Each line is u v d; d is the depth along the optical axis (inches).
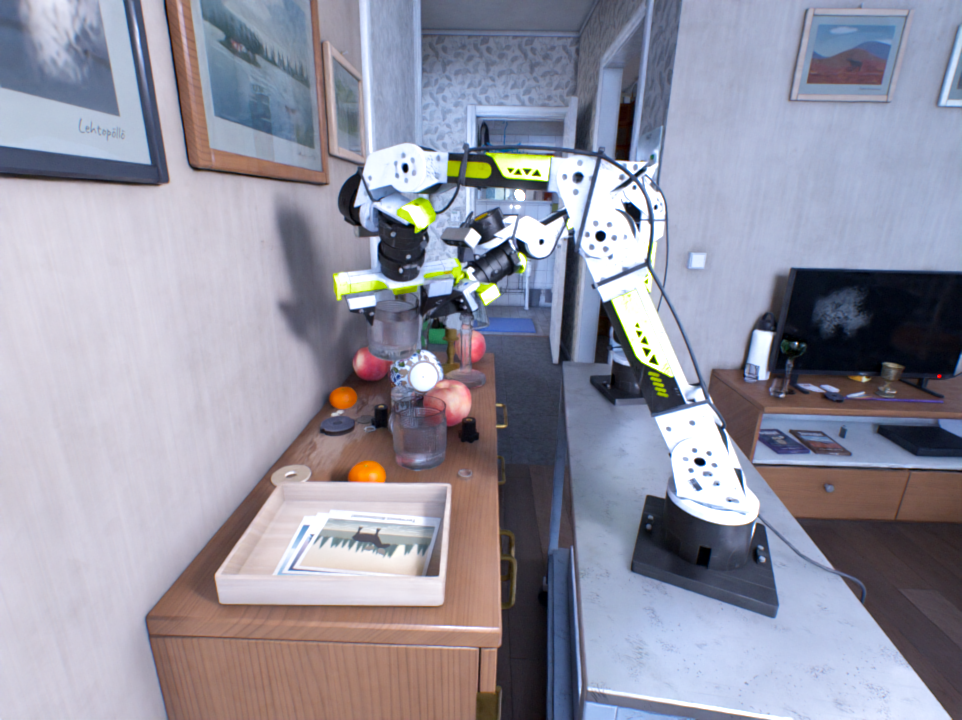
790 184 73.30
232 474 24.13
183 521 20.27
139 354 17.43
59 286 14.10
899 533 71.84
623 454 30.40
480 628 17.85
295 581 18.22
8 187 12.53
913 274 68.78
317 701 19.05
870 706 15.12
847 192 73.44
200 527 21.51
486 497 25.88
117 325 16.36
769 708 14.99
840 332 71.57
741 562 20.05
